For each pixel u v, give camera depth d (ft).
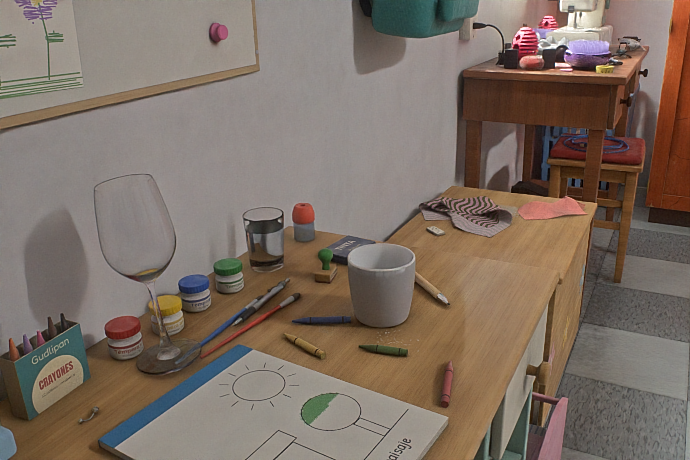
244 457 1.878
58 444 1.994
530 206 5.365
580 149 6.867
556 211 5.328
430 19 4.007
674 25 7.844
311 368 2.361
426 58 5.407
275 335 2.591
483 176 7.583
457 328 2.603
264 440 1.947
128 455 1.896
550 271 3.082
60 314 2.224
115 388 2.271
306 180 3.925
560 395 5.266
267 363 2.345
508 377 2.284
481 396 2.173
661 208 8.760
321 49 3.857
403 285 2.546
